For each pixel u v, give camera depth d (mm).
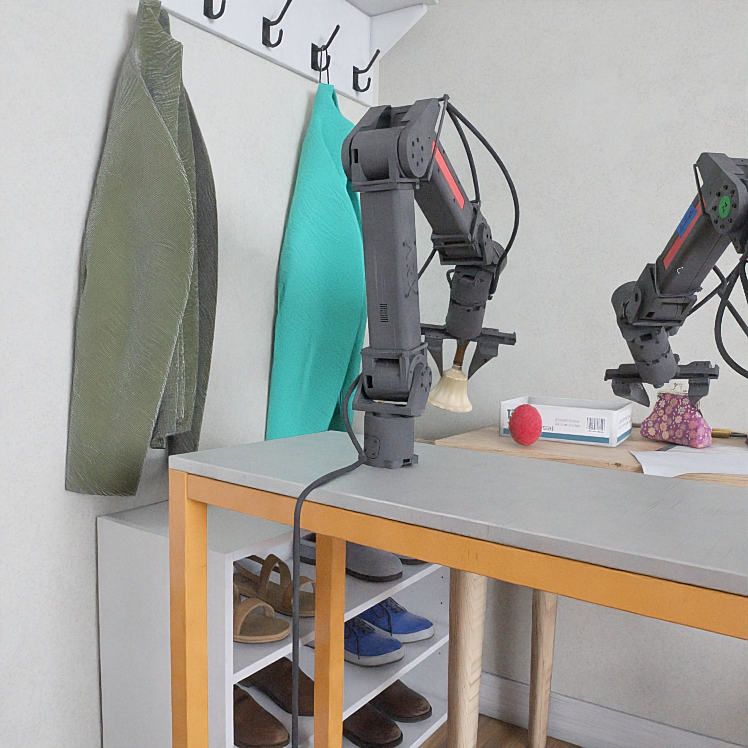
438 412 1743
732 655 1390
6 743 1045
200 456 865
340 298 1491
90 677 1170
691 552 524
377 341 838
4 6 981
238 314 1425
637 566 522
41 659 1092
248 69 1405
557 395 1574
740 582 478
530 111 1578
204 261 1143
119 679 1139
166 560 1057
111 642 1145
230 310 1405
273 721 1173
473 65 1649
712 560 505
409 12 1657
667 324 983
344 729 1508
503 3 1600
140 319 1089
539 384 1596
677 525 598
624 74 1460
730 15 1340
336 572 1087
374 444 826
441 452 935
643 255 1457
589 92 1502
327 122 1518
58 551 1111
